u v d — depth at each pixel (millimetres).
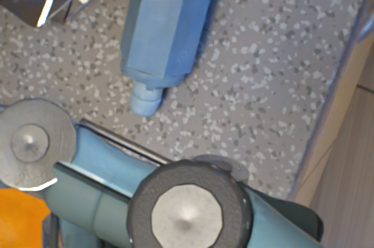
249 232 160
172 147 416
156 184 161
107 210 164
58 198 168
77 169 166
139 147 174
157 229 159
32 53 426
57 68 424
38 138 167
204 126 409
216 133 408
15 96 435
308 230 209
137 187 162
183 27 368
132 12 375
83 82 422
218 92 402
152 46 372
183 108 409
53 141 167
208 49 398
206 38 397
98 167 168
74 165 167
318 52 383
